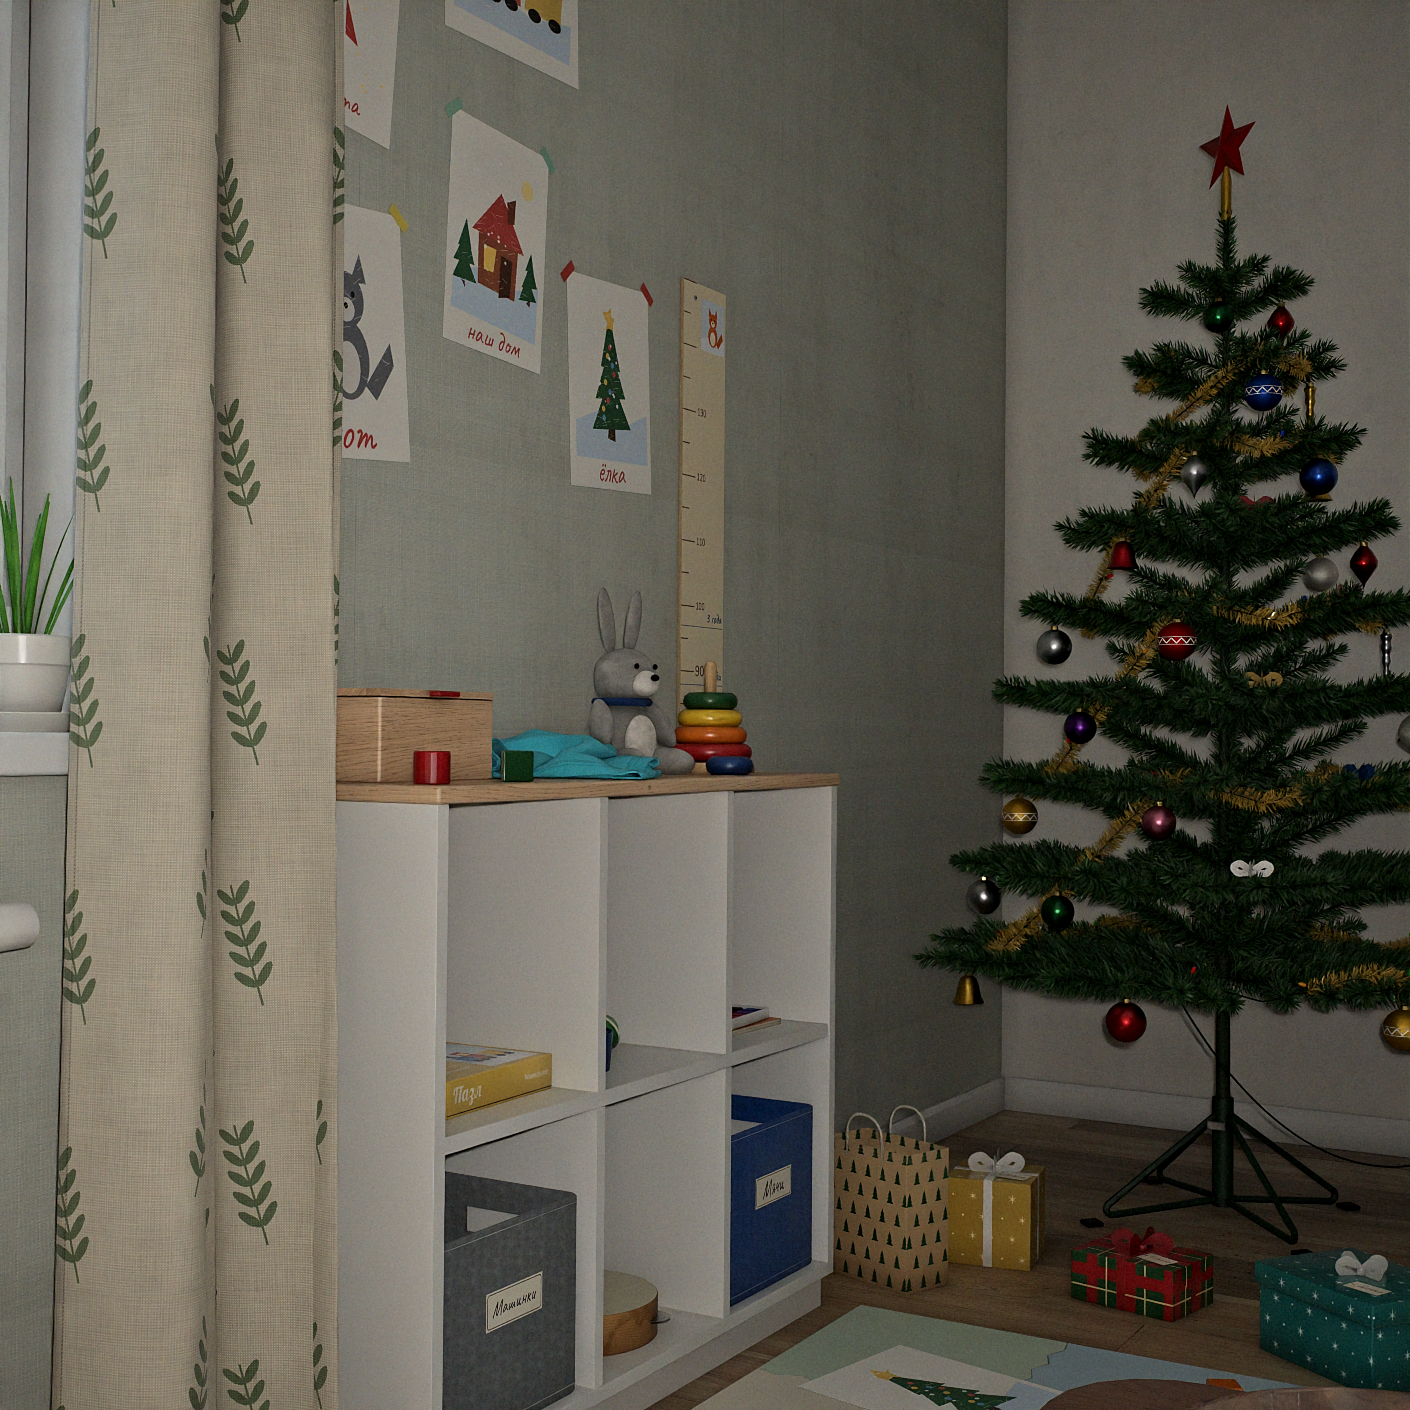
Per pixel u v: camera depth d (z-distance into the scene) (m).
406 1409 1.806
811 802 2.568
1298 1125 3.608
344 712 1.918
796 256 3.112
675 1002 2.337
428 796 1.802
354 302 2.140
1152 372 3.027
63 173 1.954
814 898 2.563
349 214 2.133
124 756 1.628
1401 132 3.555
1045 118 3.925
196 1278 1.630
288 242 1.756
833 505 3.234
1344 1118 3.566
